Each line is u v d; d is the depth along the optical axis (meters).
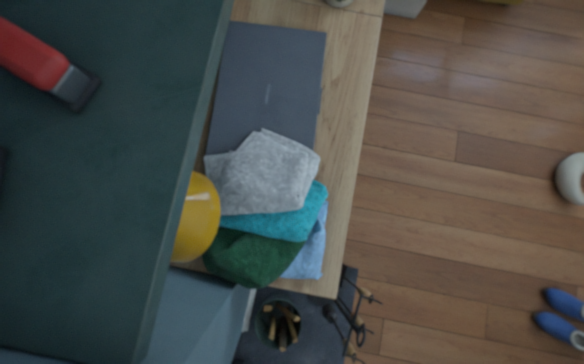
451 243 1.351
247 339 1.269
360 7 0.698
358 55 0.680
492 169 1.404
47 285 0.228
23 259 0.230
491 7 1.527
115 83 0.252
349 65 0.676
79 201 0.237
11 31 0.209
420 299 1.313
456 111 1.443
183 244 0.340
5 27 0.209
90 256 0.231
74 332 0.223
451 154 1.411
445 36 1.500
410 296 1.314
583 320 1.270
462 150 1.416
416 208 1.372
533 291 1.324
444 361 1.278
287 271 0.575
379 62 1.475
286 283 0.605
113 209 0.237
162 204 0.238
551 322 1.255
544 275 1.335
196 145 0.266
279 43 0.656
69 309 0.226
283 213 0.553
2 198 0.237
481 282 1.327
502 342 1.292
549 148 1.422
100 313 0.225
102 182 0.240
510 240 1.356
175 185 0.240
